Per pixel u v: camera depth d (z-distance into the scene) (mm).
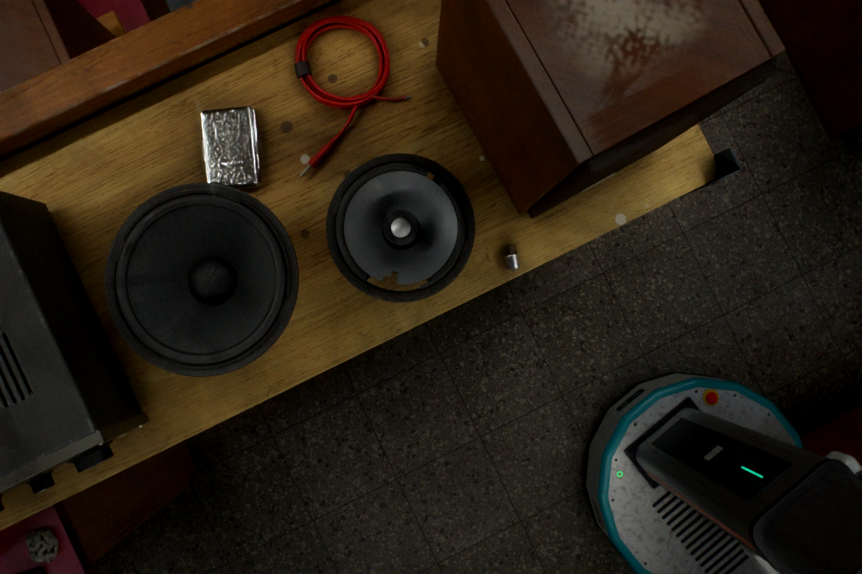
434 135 862
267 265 769
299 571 2302
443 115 864
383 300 795
